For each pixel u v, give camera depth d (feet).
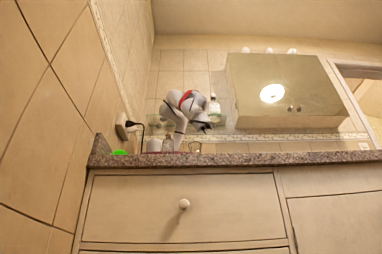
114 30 2.868
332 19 6.252
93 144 2.218
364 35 6.658
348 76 6.400
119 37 3.097
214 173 2.139
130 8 3.654
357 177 2.119
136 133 4.132
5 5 0.989
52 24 1.472
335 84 5.501
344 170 2.165
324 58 6.146
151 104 4.938
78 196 1.885
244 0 5.846
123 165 2.077
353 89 8.872
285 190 2.040
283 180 2.099
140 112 4.508
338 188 2.051
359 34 6.640
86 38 2.048
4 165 1.051
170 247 1.740
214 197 1.991
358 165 2.200
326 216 1.894
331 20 6.282
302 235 1.801
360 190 2.036
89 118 2.152
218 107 4.485
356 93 9.027
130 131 3.181
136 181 2.062
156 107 4.888
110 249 1.711
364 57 6.320
